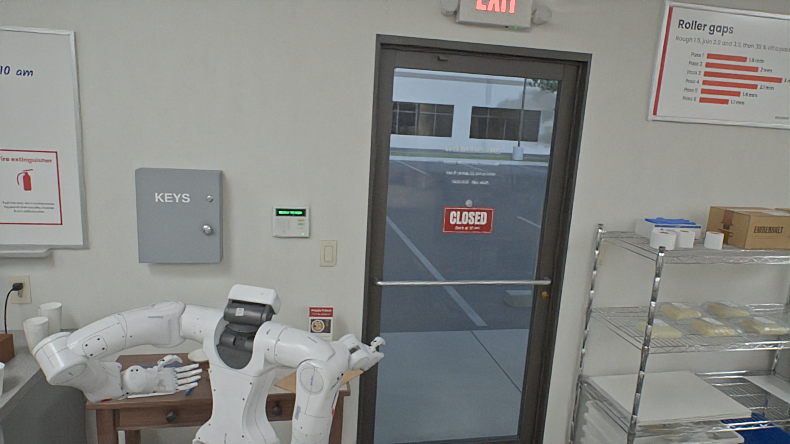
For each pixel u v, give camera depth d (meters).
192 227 1.989
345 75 2.072
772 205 2.614
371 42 2.065
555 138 2.370
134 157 1.980
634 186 2.435
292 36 2.002
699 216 2.542
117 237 2.028
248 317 1.328
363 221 2.211
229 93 2.000
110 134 1.947
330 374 1.233
